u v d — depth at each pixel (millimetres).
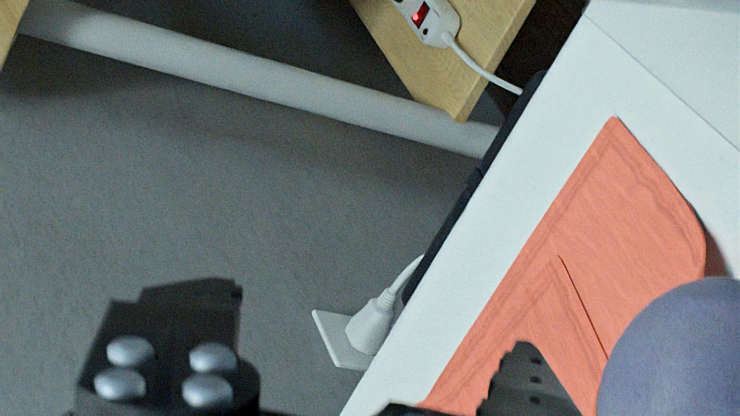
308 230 1280
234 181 1291
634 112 435
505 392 196
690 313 320
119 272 1076
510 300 467
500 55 1400
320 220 1308
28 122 1203
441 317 502
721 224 393
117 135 1259
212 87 1442
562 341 439
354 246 1296
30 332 962
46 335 968
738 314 317
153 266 1106
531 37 1743
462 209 994
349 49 1728
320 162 1414
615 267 426
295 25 1709
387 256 1311
